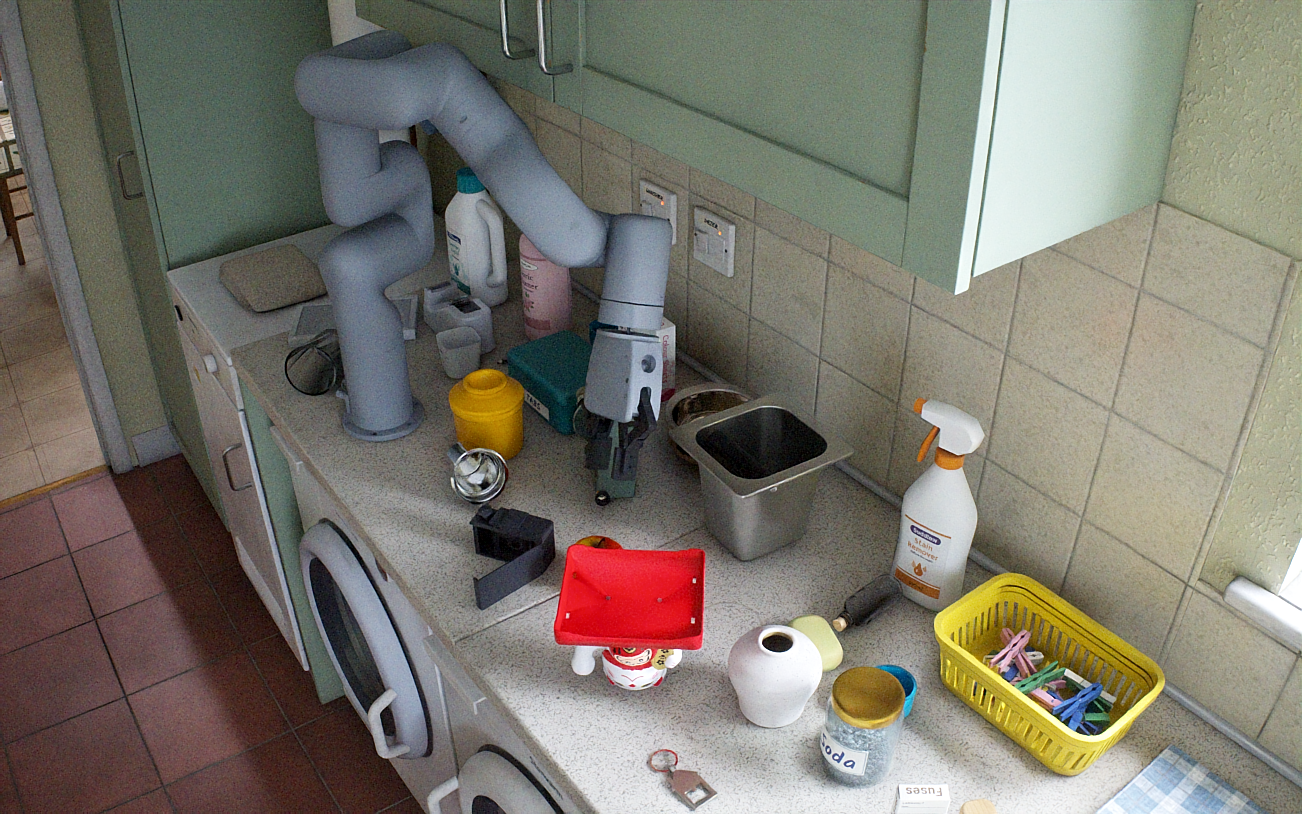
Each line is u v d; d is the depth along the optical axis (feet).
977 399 4.322
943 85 2.671
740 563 4.600
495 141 4.168
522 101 6.573
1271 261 3.082
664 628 3.674
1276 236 3.064
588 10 3.893
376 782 7.078
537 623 4.300
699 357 5.886
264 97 7.411
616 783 3.636
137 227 8.110
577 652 3.921
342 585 5.722
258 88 7.355
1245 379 3.282
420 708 5.698
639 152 5.730
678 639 3.590
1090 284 3.694
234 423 6.735
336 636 6.680
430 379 5.844
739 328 5.506
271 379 5.849
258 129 7.488
